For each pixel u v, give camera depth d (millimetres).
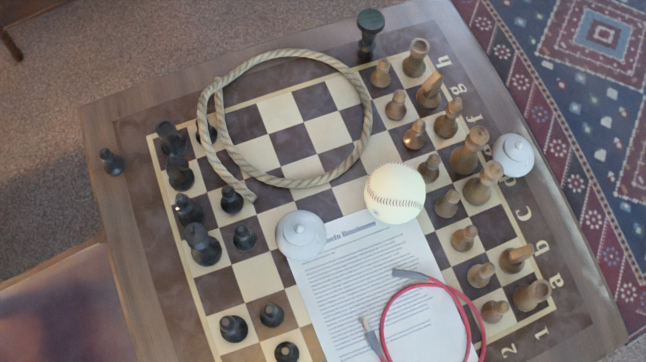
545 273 652
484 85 757
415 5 809
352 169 700
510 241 668
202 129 651
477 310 628
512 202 688
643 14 1753
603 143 1526
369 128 711
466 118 734
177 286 634
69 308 866
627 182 1479
